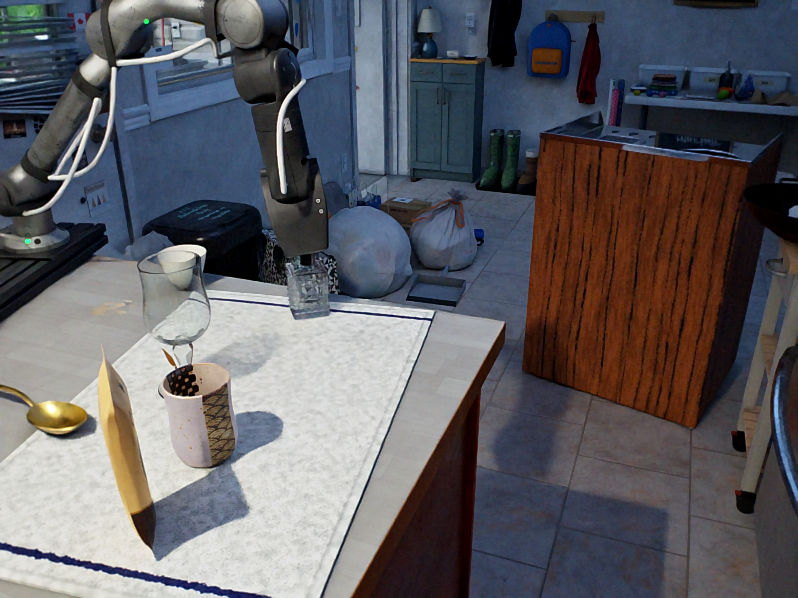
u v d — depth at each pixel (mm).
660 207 2102
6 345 950
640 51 4483
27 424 779
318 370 877
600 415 2379
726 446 2210
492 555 1807
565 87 4751
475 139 4941
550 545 1834
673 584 1705
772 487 1619
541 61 4565
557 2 4550
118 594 555
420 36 4979
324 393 829
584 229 2282
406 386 850
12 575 572
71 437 750
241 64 894
